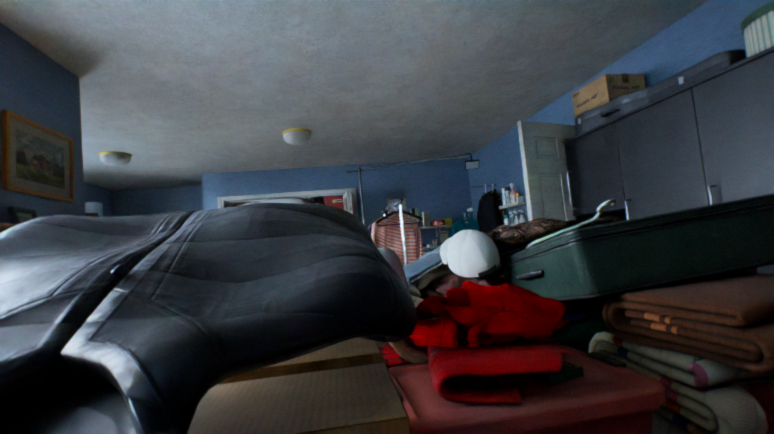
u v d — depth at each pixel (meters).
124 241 0.501
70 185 2.293
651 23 2.485
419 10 2.113
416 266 1.439
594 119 2.676
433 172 6.009
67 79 2.376
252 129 3.803
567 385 0.787
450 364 0.761
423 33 2.349
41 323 0.285
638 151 2.289
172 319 0.301
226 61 2.461
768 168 1.639
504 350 0.819
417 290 1.386
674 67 2.529
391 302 0.359
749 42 1.744
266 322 0.307
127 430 0.237
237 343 0.286
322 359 0.545
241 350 0.284
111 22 1.969
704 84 1.875
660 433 0.798
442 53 2.622
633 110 2.292
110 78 2.538
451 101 3.548
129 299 0.323
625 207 2.421
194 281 0.380
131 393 0.223
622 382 0.783
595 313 1.255
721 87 1.798
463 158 6.103
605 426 0.714
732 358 0.687
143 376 0.233
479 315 0.846
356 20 2.151
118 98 2.843
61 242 0.464
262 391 0.437
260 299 0.351
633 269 0.923
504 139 4.858
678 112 2.019
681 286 0.906
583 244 0.933
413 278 1.364
